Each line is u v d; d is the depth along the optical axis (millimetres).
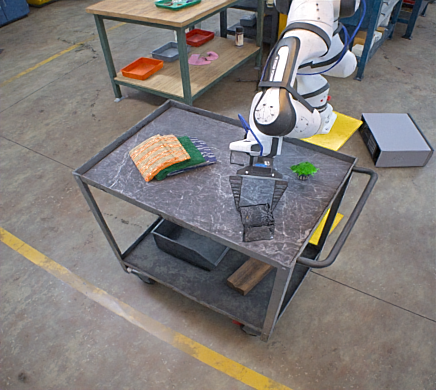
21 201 2213
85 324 1668
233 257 1652
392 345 1566
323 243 1624
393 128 2401
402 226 2035
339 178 1150
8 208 2174
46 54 3656
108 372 1511
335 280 1814
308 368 1515
